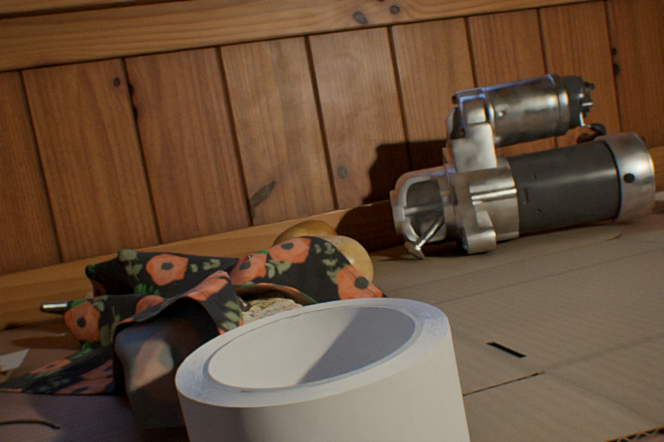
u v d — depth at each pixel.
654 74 0.902
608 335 0.313
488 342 0.336
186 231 0.739
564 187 0.607
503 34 0.836
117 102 0.712
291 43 0.761
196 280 0.486
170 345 0.294
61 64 0.691
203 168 0.741
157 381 0.288
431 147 0.816
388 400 0.178
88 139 0.705
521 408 0.247
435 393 0.190
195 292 0.291
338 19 0.762
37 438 0.319
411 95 0.805
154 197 0.727
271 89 0.757
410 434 0.182
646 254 0.478
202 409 0.187
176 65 0.727
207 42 0.723
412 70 0.804
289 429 0.174
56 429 0.327
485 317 0.384
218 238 0.731
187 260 0.503
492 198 0.610
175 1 0.713
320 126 0.778
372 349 0.255
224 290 0.298
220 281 0.305
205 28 0.721
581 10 0.866
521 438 0.222
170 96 0.727
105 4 0.680
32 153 0.691
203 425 0.189
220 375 0.231
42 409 0.366
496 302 0.415
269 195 0.763
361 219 0.776
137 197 0.722
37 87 0.689
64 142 0.699
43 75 0.690
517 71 0.844
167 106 0.726
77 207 0.706
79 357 0.477
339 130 0.782
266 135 0.758
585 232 0.622
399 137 0.804
